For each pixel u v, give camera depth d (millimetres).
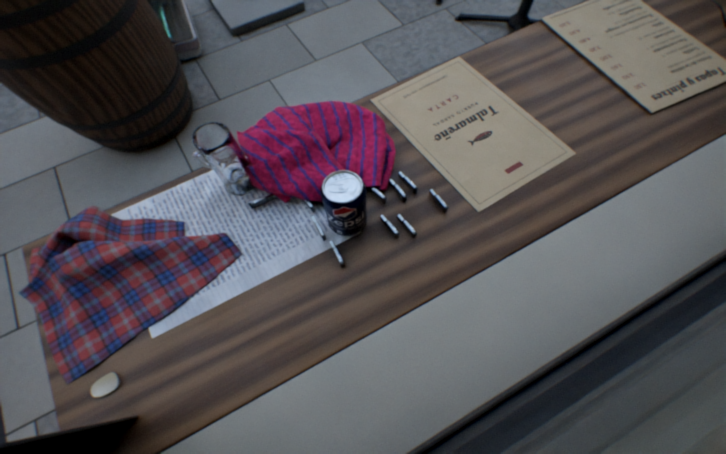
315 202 589
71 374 489
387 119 657
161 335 508
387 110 663
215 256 549
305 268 541
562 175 590
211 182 615
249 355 491
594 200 568
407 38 2172
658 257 524
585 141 617
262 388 472
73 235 522
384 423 449
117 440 454
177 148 1890
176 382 480
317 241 559
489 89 674
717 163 586
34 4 1146
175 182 618
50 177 1846
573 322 490
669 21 726
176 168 1835
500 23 2193
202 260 546
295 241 560
